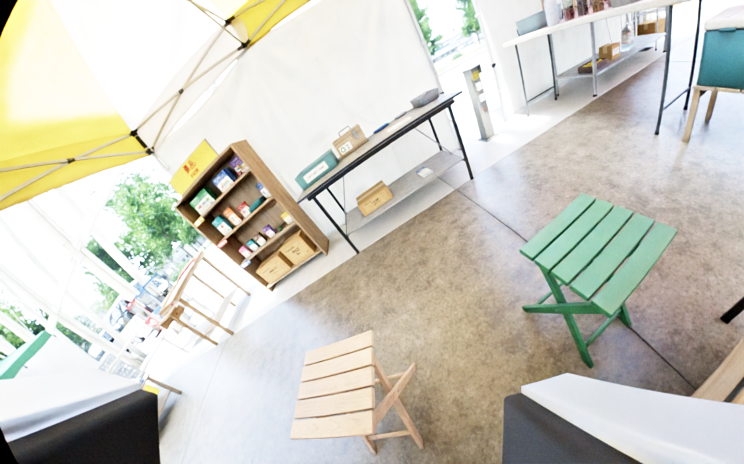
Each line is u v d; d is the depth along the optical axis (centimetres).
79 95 72.6
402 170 228.1
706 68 49.7
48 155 65.0
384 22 153.5
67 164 76.0
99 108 92.0
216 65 133.0
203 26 111.8
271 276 210.6
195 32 111.1
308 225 203.2
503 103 210.3
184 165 134.6
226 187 161.0
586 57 196.7
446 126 212.5
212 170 154.2
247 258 194.7
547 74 202.3
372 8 145.2
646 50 165.3
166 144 151.5
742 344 21.2
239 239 207.2
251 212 171.4
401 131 134.9
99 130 99.8
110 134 111.8
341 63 163.2
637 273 32.6
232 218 175.4
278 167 197.1
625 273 34.2
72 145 81.3
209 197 160.7
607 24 164.4
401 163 223.4
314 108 177.1
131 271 291.4
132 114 122.5
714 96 62.4
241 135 169.8
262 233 210.8
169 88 130.6
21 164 49.2
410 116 146.5
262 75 150.9
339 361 59.2
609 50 144.2
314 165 149.2
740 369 19.5
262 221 204.2
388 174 226.7
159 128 142.8
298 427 48.5
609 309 32.3
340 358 59.8
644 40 142.3
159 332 205.9
